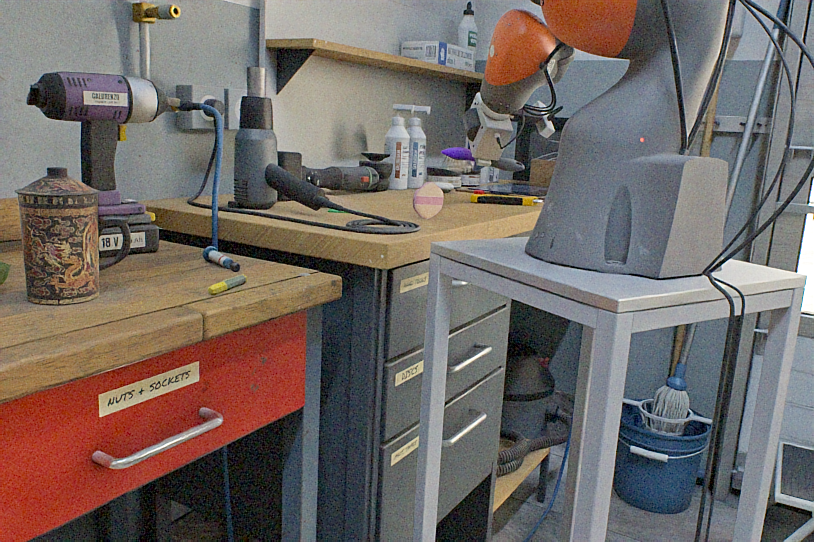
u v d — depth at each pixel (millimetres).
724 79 2005
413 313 1124
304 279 958
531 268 881
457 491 1397
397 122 1754
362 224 1133
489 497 1586
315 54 1606
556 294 823
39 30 1112
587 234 891
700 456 1988
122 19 1235
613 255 897
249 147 1233
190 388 798
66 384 660
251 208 1267
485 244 1045
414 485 1224
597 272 879
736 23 1906
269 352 908
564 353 2392
